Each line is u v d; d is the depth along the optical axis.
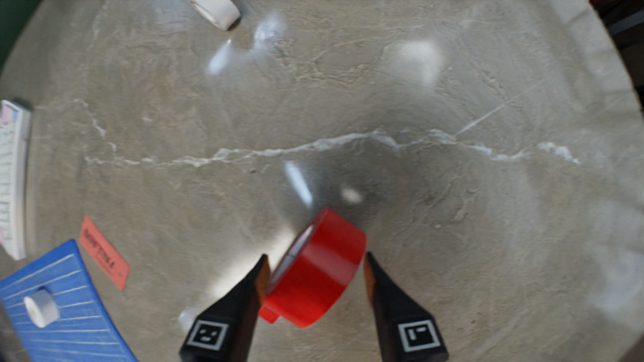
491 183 0.198
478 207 0.201
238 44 0.207
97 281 0.243
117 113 0.222
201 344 0.077
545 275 0.198
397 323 0.088
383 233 0.209
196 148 0.216
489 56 0.189
